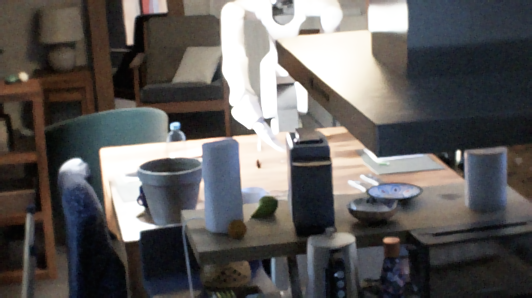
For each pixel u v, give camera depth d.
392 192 3.956
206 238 3.661
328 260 3.375
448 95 2.413
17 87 6.487
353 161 5.586
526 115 2.273
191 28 9.491
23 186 6.768
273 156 5.730
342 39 3.028
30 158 6.460
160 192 4.770
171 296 4.212
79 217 5.122
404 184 3.979
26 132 7.063
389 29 2.661
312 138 3.720
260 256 3.588
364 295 3.660
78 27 9.452
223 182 3.647
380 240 3.641
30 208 4.536
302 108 6.328
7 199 6.518
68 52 9.489
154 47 9.488
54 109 9.877
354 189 5.186
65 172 5.412
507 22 2.573
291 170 3.681
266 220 3.791
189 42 9.487
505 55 2.588
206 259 3.562
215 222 3.679
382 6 2.698
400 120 2.245
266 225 3.747
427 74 2.567
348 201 3.931
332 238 3.412
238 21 6.119
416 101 2.378
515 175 7.151
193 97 9.020
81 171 5.402
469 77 2.556
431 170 5.393
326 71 2.681
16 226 6.660
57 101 9.476
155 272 4.358
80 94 9.495
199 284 4.303
